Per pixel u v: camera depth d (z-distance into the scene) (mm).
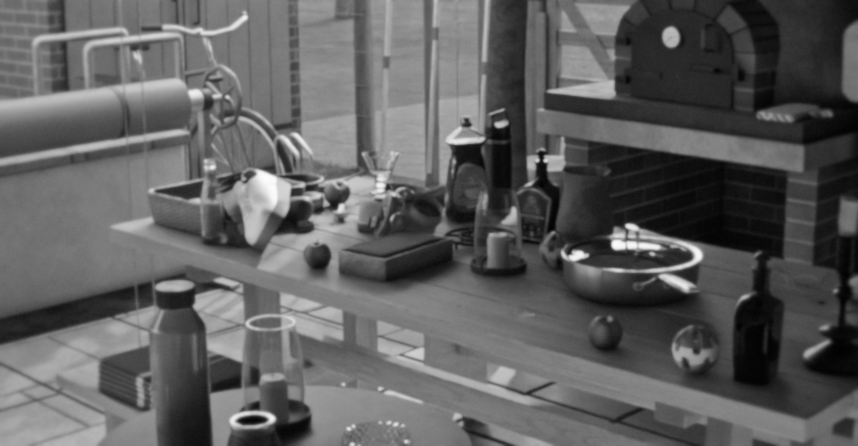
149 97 5263
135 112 5208
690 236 5802
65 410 4285
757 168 5800
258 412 2075
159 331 2103
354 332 3756
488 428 4131
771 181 5760
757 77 4608
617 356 2469
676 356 2360
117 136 5209
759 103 4641
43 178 5298
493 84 4876
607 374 2424
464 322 2679
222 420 2309
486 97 4920
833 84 4714
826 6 4755
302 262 3131
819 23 4721
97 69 7142
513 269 3004
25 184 5243
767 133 4480
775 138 4462
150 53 7370
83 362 4741
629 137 4859
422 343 4931
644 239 2992
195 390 2129
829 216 4618
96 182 5482
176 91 5357
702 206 5831
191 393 2126
